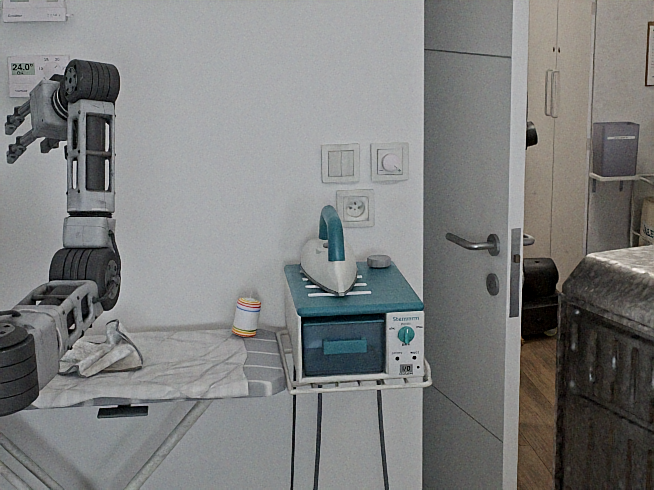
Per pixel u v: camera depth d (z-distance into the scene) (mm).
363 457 2458
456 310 2729
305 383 2045
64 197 2253
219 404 2391
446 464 2876
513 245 2436
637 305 2358
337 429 2436
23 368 1323
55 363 1425
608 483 2521
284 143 2278
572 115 5512
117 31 2190
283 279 2344
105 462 2392
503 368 2505
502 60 2380
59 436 2367
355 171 2299
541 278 5082
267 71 2241
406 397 2437
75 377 2008
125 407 1972
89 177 1665
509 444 2546
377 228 2342
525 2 2321
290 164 2290
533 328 5003
